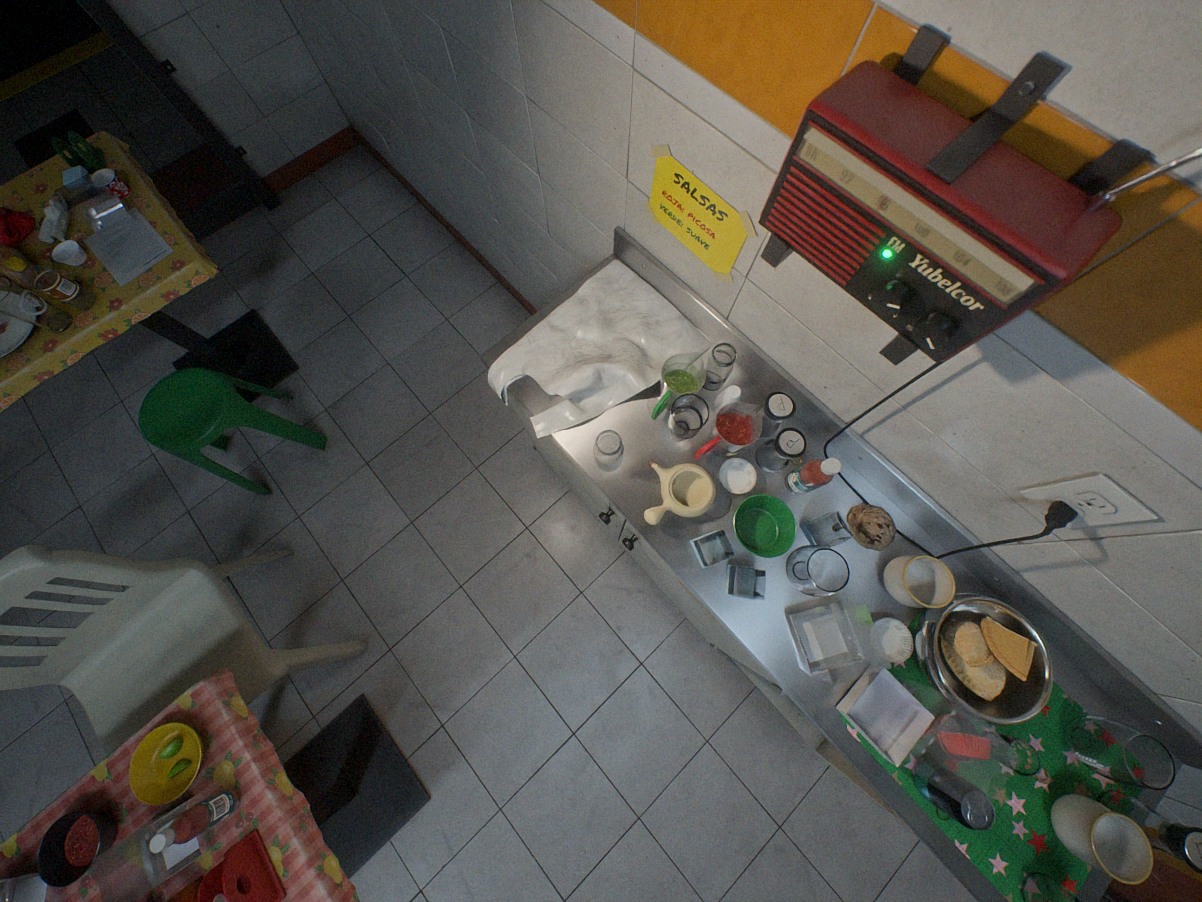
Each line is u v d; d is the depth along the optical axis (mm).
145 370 2028
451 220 2073
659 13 589
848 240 471
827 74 486
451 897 1431
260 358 2029
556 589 1714
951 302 434
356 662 1646
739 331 919
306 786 1523
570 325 1014
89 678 1248
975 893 698
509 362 980
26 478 1880
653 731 1565
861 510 864
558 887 1435
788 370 887
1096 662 744
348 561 1757
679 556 861
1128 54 325
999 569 776
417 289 2138
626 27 643
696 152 698
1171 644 629
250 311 2106
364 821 1490
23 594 1037
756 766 1528
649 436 936
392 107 1651
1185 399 434
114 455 1906
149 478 1872
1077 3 328
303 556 1766
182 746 916
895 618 821
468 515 1805
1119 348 448
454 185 1703
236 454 1899
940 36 392
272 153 2191
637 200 895
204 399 1493
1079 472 566
